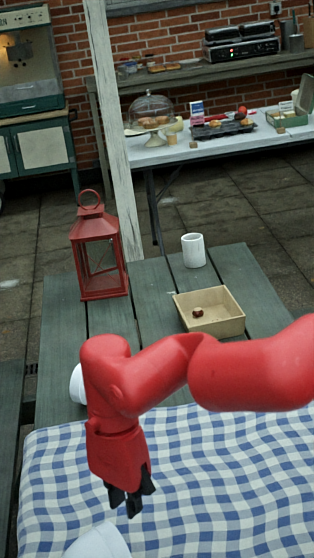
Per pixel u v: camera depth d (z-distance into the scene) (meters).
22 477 1.663
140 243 4.030
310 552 1.338
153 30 6.011
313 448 1.600
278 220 5.021
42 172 5.755
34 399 2.582
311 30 5.760
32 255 5.060
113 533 1.238
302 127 4.125
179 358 1.078
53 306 2.438
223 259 2.596
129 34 6.004
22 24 5.429
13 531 2.620
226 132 4.261
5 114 5.668
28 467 1.675
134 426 1.162
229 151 4.032
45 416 1.857
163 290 2.434
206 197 5.669
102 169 5.841
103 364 1.070
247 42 5.693
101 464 1.197
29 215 5.872
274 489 1.501
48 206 6.016
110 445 1.158
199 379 0.927
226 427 1.711
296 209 5.165
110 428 1.134
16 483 2.750
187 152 4.009
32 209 6.008
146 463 1.179
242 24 5.777
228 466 1.585
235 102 6.297
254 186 5.750
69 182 6.398
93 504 1.535
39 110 5.676
